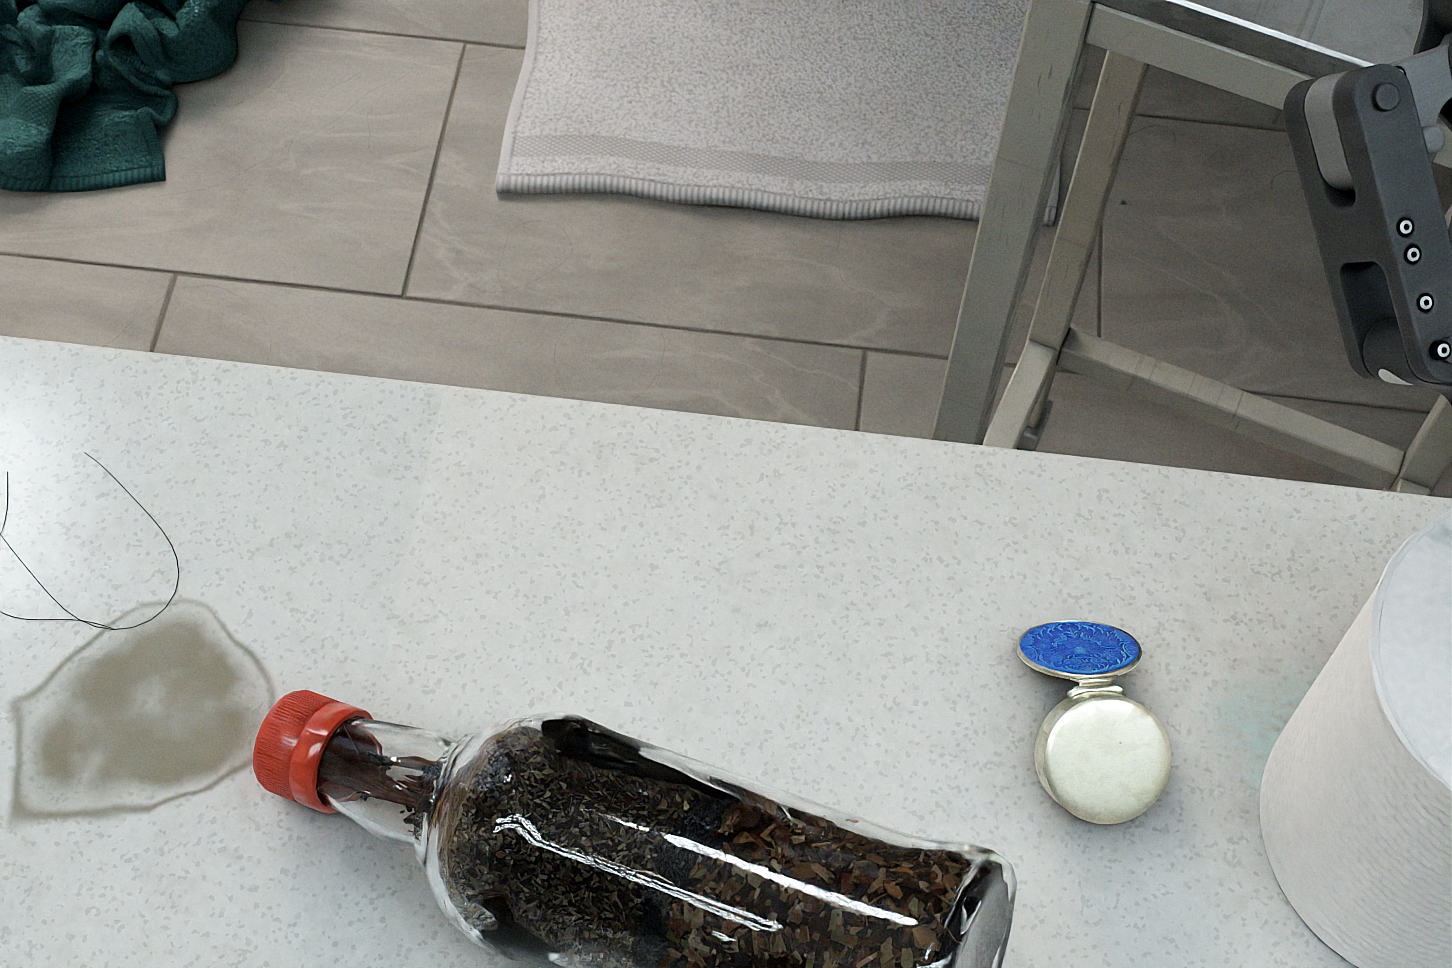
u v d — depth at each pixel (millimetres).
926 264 1805
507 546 613
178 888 554
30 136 1796
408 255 1791
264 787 555
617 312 1767
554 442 632
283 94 1883
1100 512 626
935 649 599
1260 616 609
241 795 568
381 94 1887
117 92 1861
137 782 569
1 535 608
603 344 1749
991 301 998
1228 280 1807
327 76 1896
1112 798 560
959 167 1853
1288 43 791
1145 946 554
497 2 1953
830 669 595
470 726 582
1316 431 1483
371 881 557
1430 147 363
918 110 1890
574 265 1791
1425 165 363
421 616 599
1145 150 1883
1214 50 811
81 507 615
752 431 637
